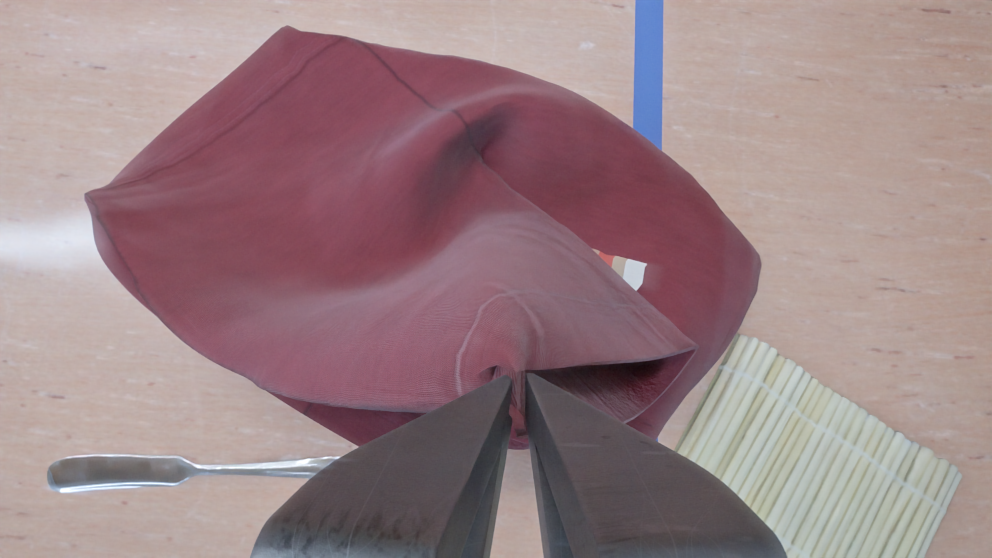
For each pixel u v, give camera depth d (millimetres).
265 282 270
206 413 296
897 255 323
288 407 298
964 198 330
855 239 324
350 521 73
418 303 185
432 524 73
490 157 311
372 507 76
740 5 343
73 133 316
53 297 302
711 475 86
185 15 328
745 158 328
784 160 329
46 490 288
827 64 339
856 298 319
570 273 225
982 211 329
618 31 337
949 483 294
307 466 292
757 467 293
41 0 327
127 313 302
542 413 114
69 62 322
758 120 332
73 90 319
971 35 346
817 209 326
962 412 311
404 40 331
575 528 83
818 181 328
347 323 203
